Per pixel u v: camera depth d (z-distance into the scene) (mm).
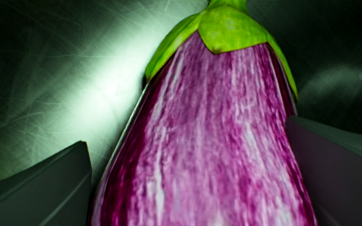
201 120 100
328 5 203
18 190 68
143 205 85
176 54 130
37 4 162
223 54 120
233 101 106
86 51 169
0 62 159
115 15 172
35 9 162
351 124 211
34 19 162
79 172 98
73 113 168
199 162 88
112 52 172
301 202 88
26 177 74
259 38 129
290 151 100
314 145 83
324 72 204
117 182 96
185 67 121
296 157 98
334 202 76
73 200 92
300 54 200
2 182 73
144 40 176
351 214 69
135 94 176
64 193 87
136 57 175
